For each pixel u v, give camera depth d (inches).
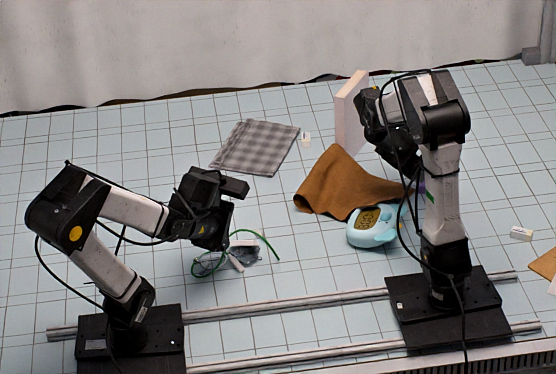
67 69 105.28
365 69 109.43
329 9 105.53
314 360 76.20
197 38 105.38
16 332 80.72
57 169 98.41
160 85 107.47
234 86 108.65
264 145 99.13
